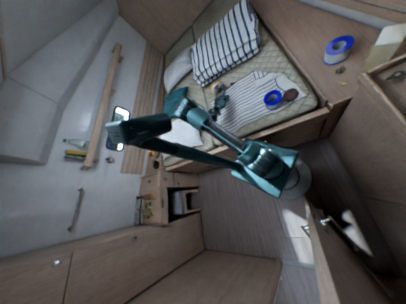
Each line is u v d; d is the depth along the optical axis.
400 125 0.421
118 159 1.521
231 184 1.707
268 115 0.900
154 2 1.585
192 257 1.555
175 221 1.513
